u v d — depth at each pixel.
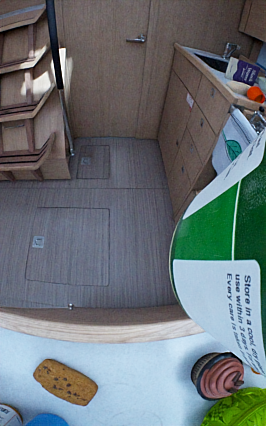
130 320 0.243
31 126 1.098
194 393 0.124
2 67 0.877
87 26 0.870
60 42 0.949
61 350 0.163
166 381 0.140
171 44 0.963
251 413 0.059
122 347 0.170
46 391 0.126
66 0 0.700
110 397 0.128
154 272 1.058
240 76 0.626
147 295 0.979
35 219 1.234
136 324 0.174
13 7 0.761
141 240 1.175
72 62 1.088
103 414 0.112
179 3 0.703
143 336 0.163
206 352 0.158
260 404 0.065
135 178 1.448
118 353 0.165
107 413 0.113
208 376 0.112
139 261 1.098
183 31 0.869
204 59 0.929
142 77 1.201
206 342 0.166
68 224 1.225
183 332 0.163
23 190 1.366
